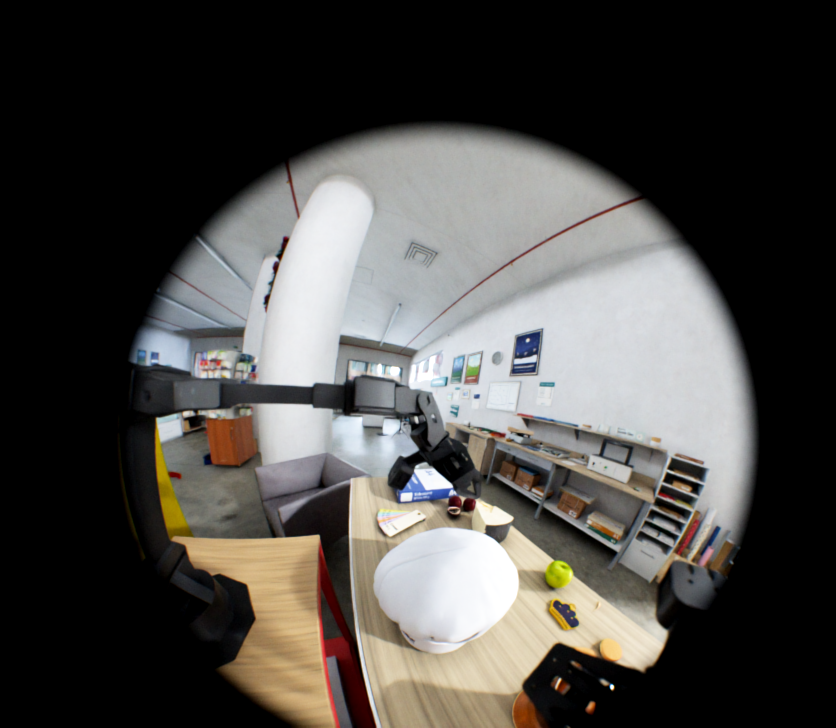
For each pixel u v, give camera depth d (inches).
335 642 19.56
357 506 24.17
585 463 70.52
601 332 65.99
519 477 101.76
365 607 10.64
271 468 40.71
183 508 31.73
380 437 207.25
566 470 88.03
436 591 7.45
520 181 29.30
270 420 52.29
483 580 7.93
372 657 6.95
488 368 153.14
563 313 84.40
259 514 50.11
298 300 44.72
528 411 114.44
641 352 49.75
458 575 8.18
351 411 7.30
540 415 105.64
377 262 98.74
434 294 142.12
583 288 68.91
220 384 3.76
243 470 73.75
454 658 7.62
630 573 39.67
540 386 104.92
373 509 24.28
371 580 13.35
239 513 45.84
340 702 8.78
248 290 99.86
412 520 22.68
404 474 10.22
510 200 40.55
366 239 74.21
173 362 125.63
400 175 32.41
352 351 337.91
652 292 37.07
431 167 28.70
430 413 9.18
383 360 372.93
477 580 7.92
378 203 47.73
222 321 144.64
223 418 64.09
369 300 158.68
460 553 9.55
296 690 3.02
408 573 8.85
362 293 143.98
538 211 42.05
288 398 5.55
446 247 81.61
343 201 34.99
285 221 44.17
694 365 29.37
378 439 196.55
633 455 56.24
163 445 56.52
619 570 42.63
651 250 28.18
